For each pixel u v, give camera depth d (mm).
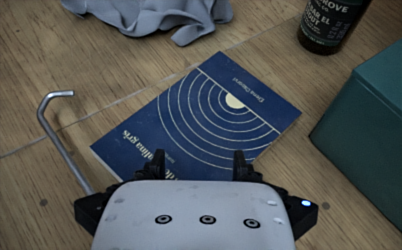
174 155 358
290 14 506
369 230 357
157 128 373
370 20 511
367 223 361
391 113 283
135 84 425
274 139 377
